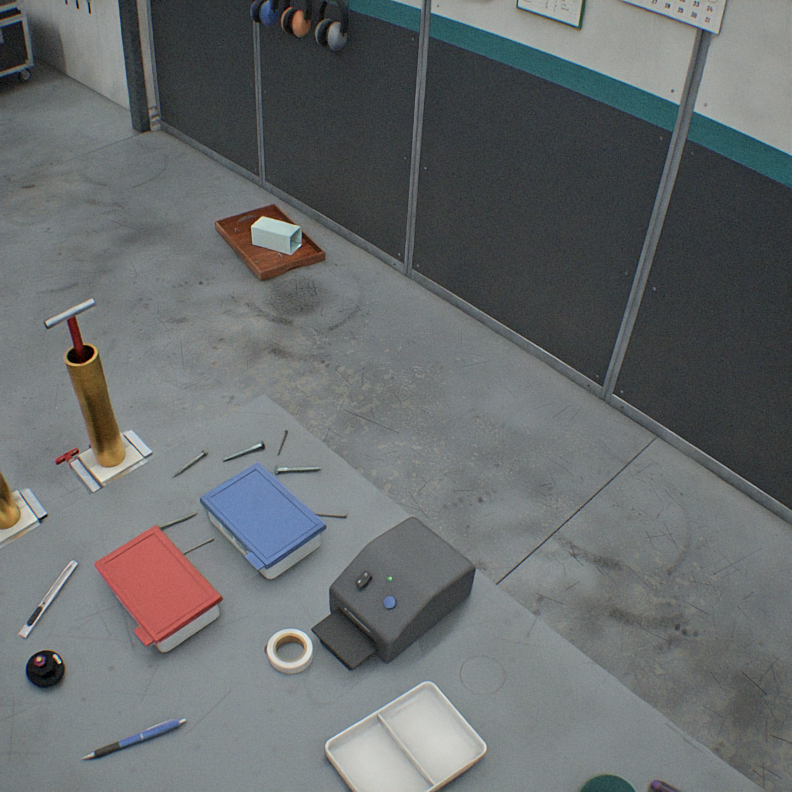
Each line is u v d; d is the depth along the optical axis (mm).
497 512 2265
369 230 3136
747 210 1923
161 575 1007
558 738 917
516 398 2621
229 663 973
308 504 1175
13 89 4489
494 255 2694
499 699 956
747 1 1644
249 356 2707
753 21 1659
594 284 2430
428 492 2308
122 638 985
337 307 2933
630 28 1911
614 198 2221
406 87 2610
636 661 1916
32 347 2685
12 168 3687
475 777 876
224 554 1099
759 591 2080
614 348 2488
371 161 2927
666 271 2207
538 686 971
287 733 907
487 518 2247
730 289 2073
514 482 2351
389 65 2616
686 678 1878
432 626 1019
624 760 894
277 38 2977
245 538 1062
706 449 2393
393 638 945
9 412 2443
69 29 4344
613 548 2184
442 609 1009
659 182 2084
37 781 821
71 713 896
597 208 2283
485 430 2505
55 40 4575
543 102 2237
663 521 2261
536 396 2633
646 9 1849
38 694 909
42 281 2979
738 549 2190
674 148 1996
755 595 2070
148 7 3570
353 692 955
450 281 2925
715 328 2169
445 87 2484
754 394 2167
